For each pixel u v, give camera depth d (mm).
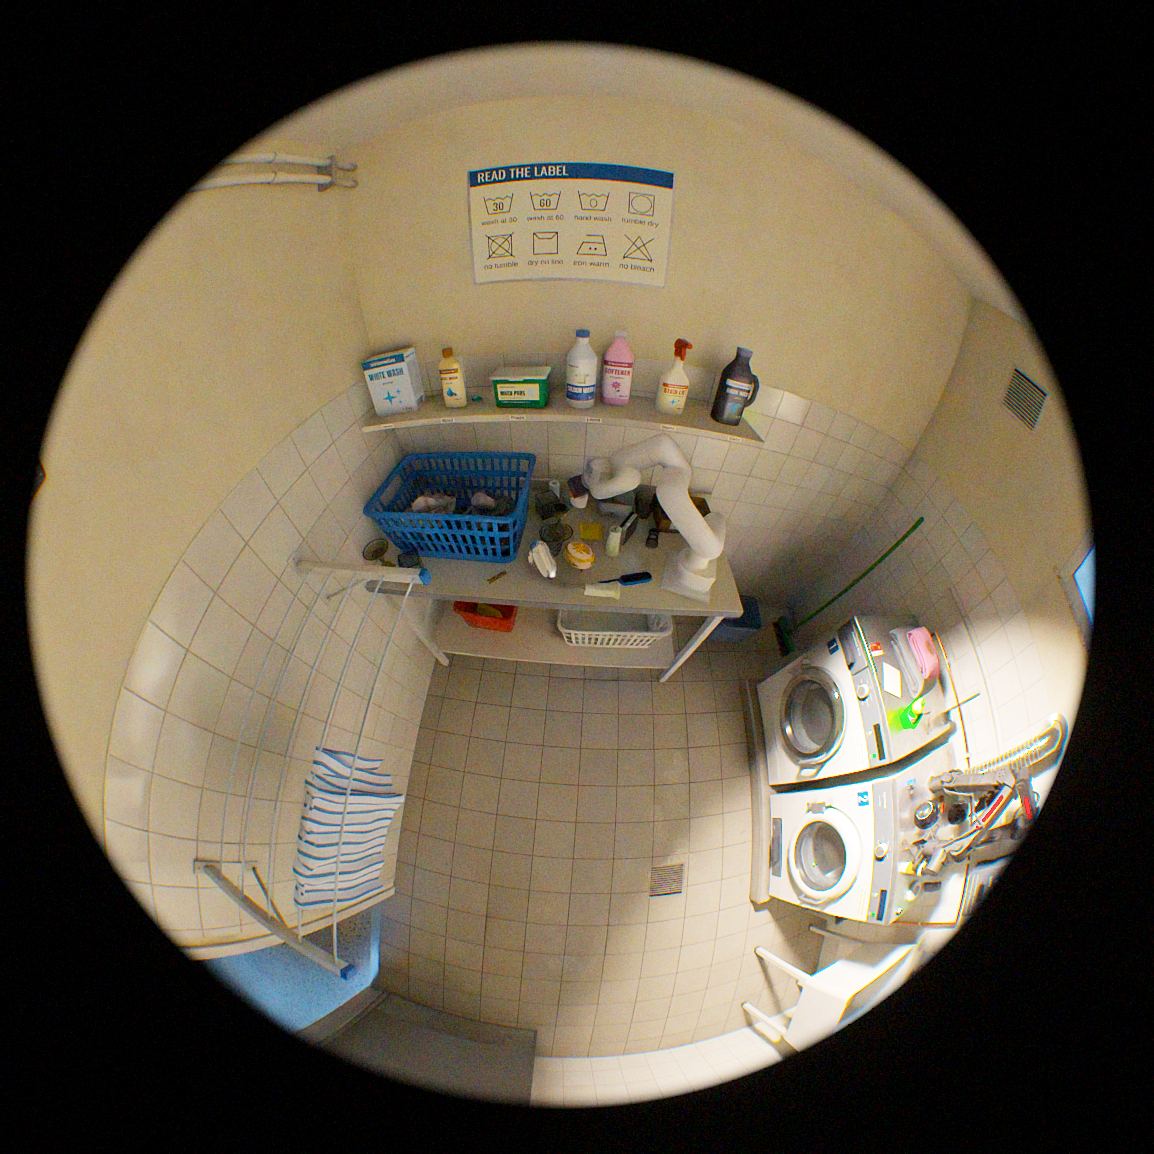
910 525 906
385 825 567
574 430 1131
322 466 760
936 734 490
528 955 735
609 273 649
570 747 1482
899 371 580
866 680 739
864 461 972
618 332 722
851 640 856
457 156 290
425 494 1344
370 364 752
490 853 1114
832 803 701
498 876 1035
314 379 630
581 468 1275
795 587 1809
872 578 1198
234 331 294
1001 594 340
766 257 485
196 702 326
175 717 256
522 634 1656
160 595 263
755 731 1374
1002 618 325
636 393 982
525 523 1200
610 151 292
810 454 1035
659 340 816
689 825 1185
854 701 778
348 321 671
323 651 821
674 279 636
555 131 234
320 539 799
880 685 673
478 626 1648
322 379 663
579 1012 450
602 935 818
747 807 1200
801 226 337
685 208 425
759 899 768
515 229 537
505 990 557
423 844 1105
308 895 243
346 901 313
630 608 984
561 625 1406
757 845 1007
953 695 532
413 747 1420
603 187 406
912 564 901
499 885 1003
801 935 551
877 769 761
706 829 1158
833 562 1552
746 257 510
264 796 450
